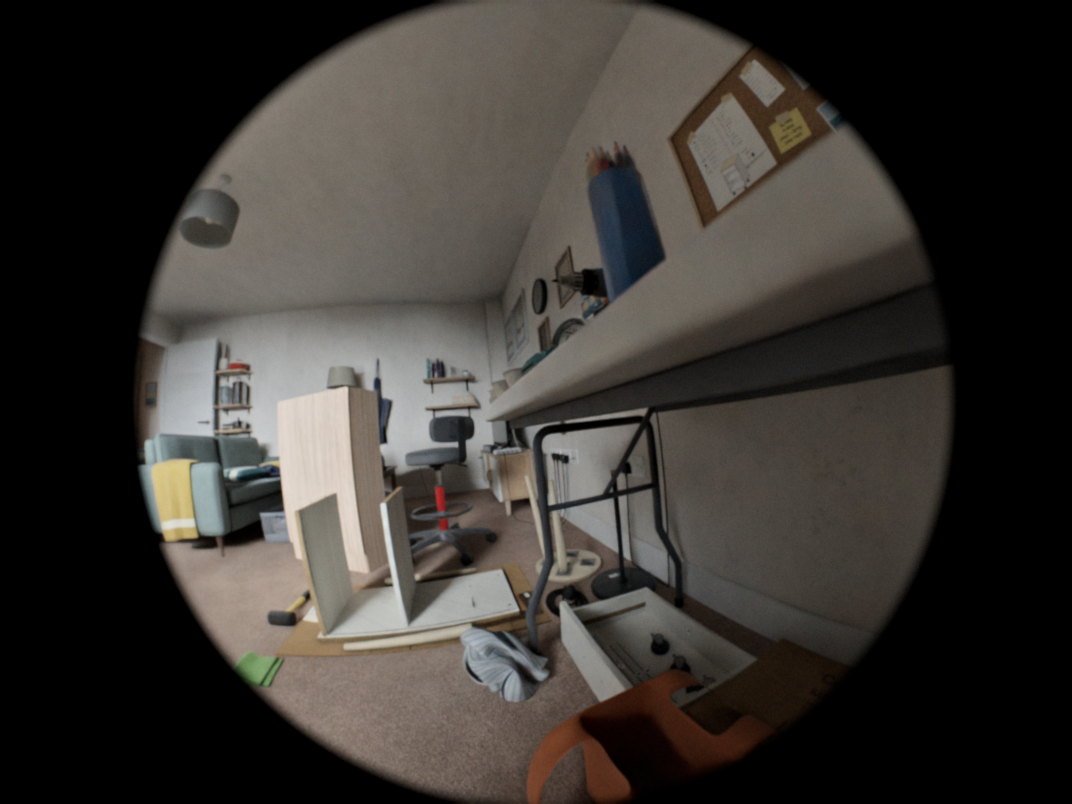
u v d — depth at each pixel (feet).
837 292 0.235
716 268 0.302
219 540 3.890
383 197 5.600
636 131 3.044
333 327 10.086
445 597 3.293
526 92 3.725
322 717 1.283
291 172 4.099
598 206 0.718
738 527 2.346
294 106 2.804
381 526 4.568
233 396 7.970
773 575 1.953
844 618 1.297
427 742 1.275
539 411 1.636
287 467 4.500
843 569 1.399
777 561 1.935
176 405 7.041
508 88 3.612
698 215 2.431
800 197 0.192
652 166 2.931
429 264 8.711
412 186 5.490
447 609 3.014
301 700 1.385
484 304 12.148
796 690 1.016
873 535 1.237
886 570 1.099
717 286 0.305
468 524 6.664
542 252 6.789
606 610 2.577
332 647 2.170
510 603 3.114
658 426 3.181
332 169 4.427
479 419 11.510
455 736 1.357
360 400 4.552
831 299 0.256
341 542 3.332
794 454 1.857
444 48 2.712
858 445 1.395
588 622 2.508
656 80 2.469
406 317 11.056
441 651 2.339
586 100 3.946
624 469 3.987
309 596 3.095
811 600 1.588
